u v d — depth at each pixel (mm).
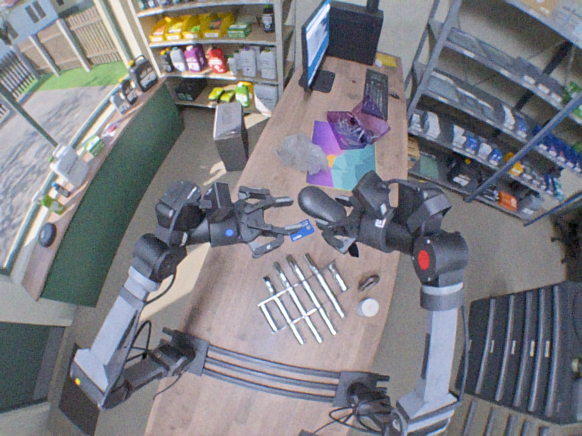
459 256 218
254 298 727
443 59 1189
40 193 968
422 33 1101
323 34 982
